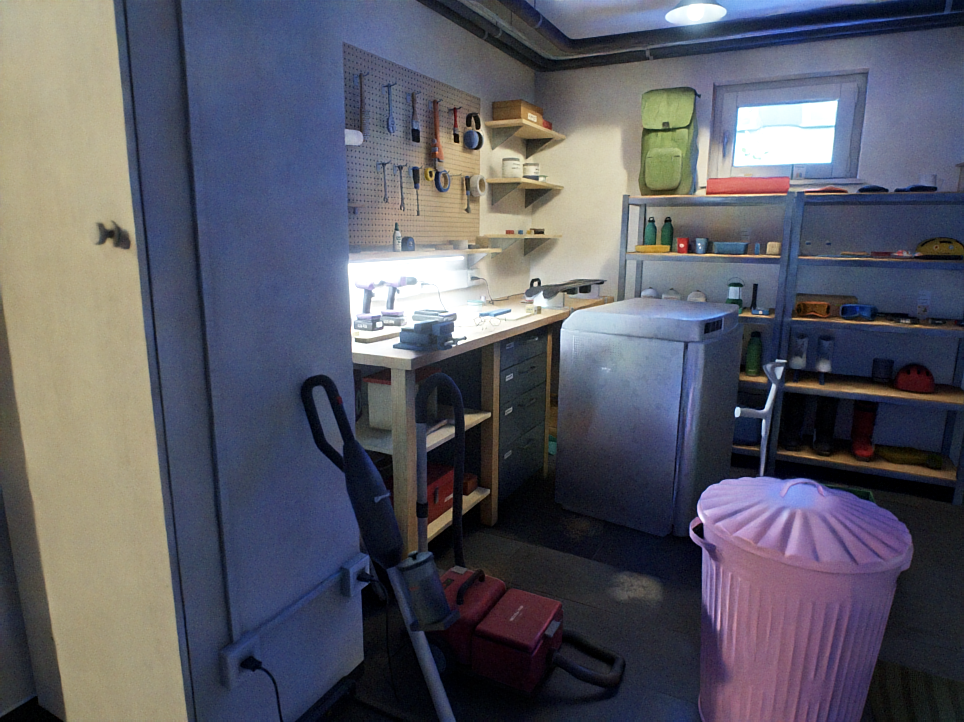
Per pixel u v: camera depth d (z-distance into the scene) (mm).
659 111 3460
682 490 2585
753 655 1461
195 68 1149
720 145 3750
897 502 3059
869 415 3329
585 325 2732
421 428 1928
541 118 3741
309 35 1393
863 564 1313
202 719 1318
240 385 1322
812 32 3176
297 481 1508
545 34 3168
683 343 2481
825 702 1423
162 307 1141
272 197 1348
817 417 3454
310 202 1451
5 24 1159
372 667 1875
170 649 1266
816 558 1330
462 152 3326
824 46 3328
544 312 3223
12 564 1579
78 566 1387
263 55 1285
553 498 3092
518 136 3958
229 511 1330
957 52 3067
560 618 1864
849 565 1313
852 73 3380
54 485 1373
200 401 1236
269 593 1461
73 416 1284
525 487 3225
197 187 1166
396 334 2421
